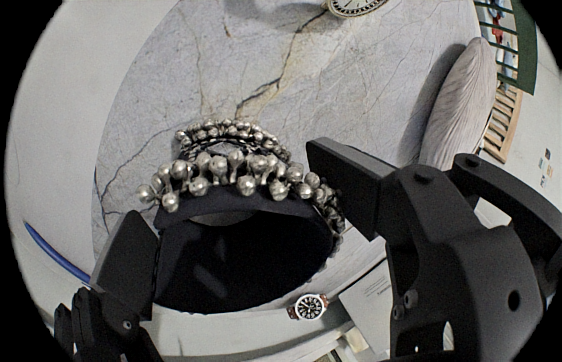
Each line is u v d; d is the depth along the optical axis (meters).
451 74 0.079
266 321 0.277
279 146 0.070
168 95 0.050
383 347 0.219
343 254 0.199
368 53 0.069
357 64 0.071
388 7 0.055
